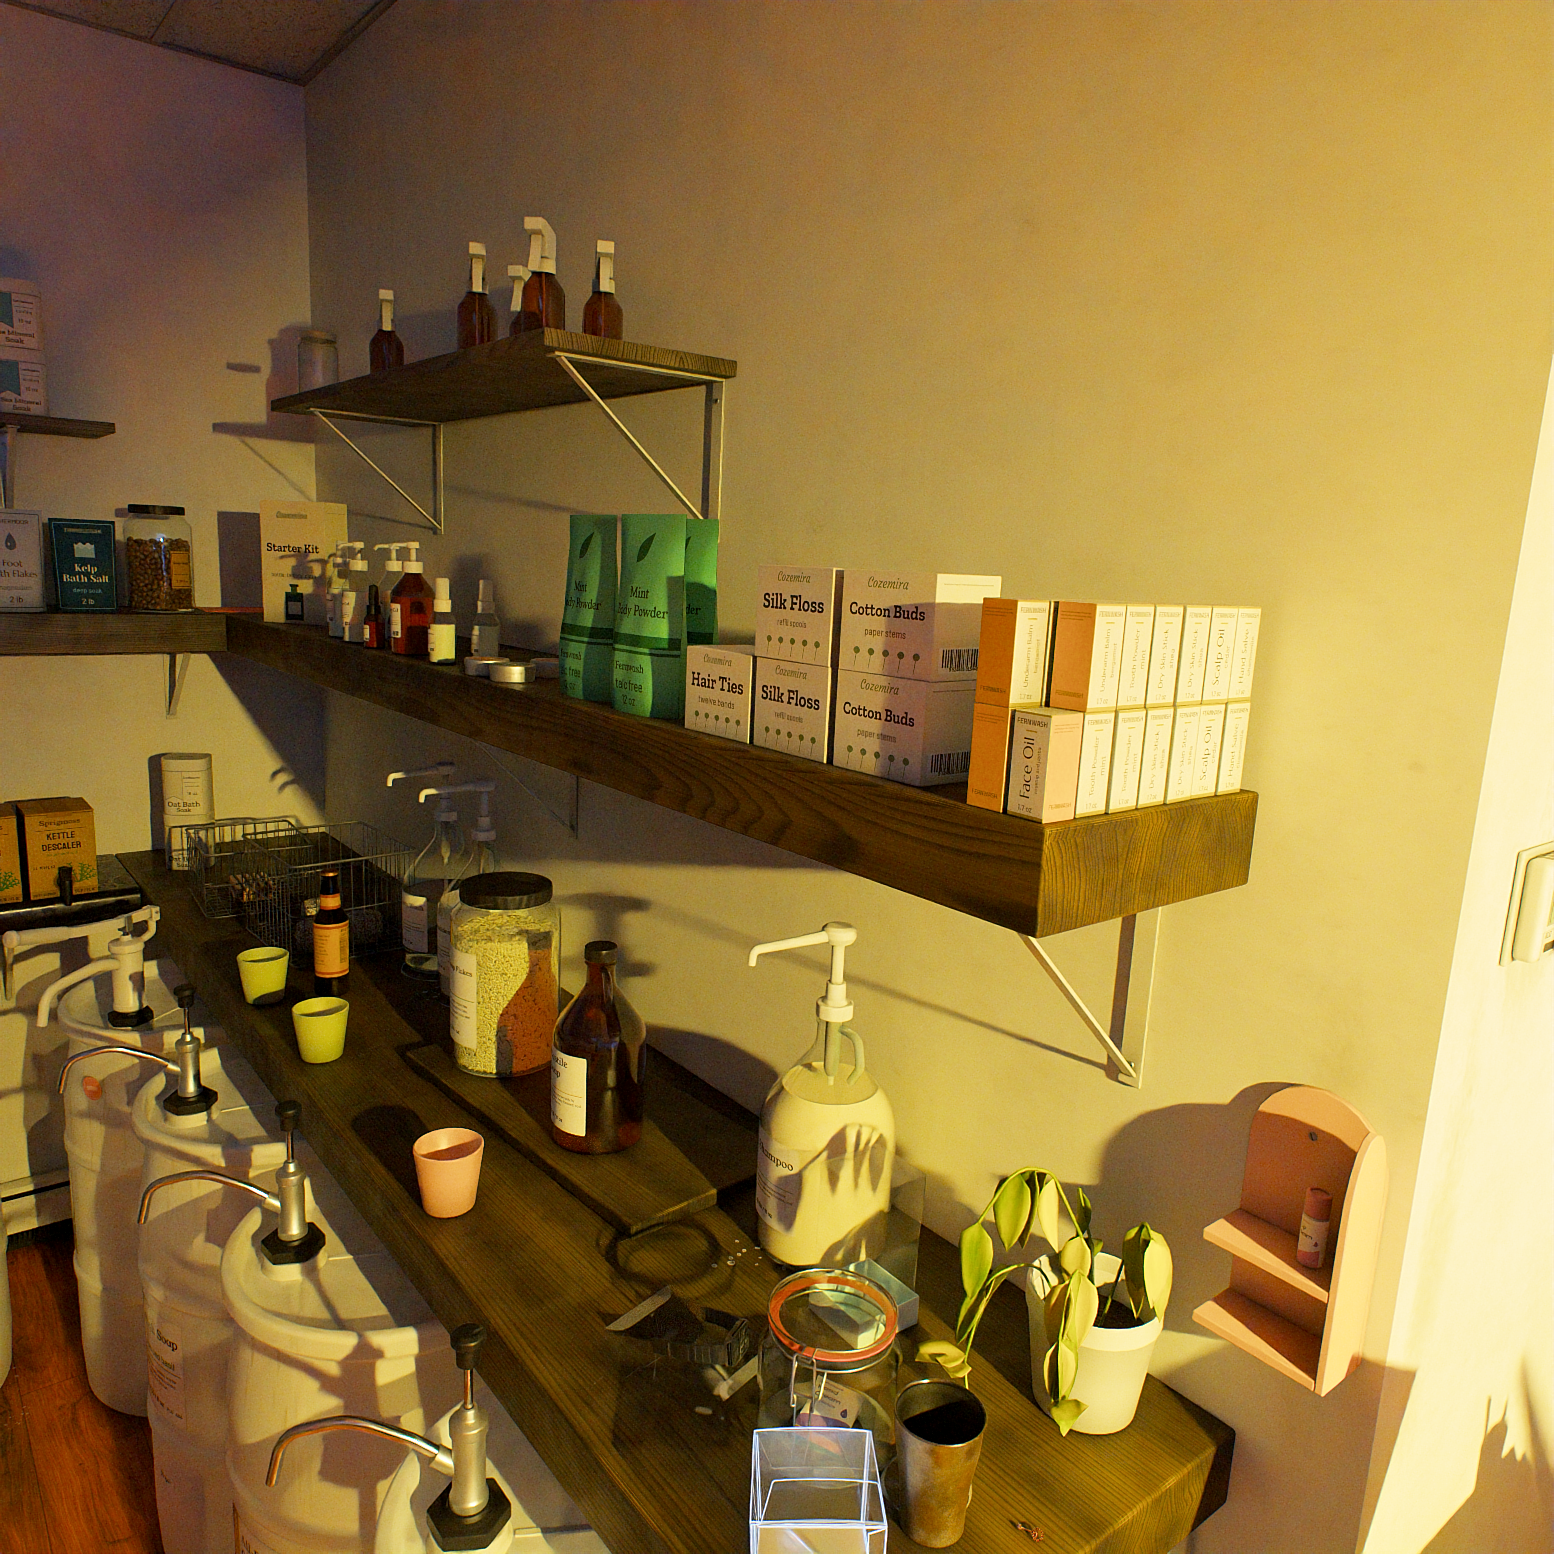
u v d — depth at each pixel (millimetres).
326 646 2166
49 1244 2993
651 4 1708
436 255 2372
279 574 2534
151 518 2868
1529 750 964
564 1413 1111
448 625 1816
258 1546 1523
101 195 2688
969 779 935
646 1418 1108
